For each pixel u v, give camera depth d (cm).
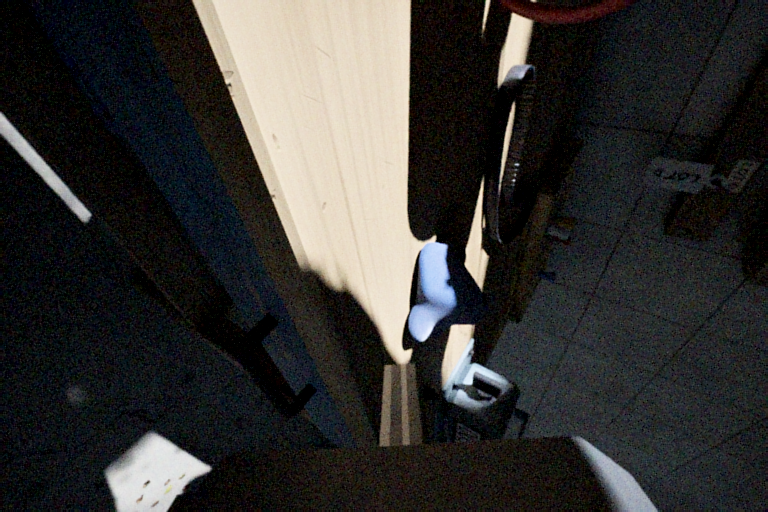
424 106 17.2
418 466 8.2
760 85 44.4
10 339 74.7
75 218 77.0
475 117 23.1
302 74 10.6
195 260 70.5
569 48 39.2
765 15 42.2
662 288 71.5
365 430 27.1
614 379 96.4
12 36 41.2
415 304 24.2
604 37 51.7
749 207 54.9
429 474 8.0
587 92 57.2
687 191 53.9
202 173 17.5
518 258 56.7
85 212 78.2
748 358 70.8
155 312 99.7
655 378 87.9
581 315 88.4
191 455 129.7
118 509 111.2
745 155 49.5
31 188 69.6
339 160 13.4
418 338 24.6
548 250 66.7
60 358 83.6
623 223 67.5
